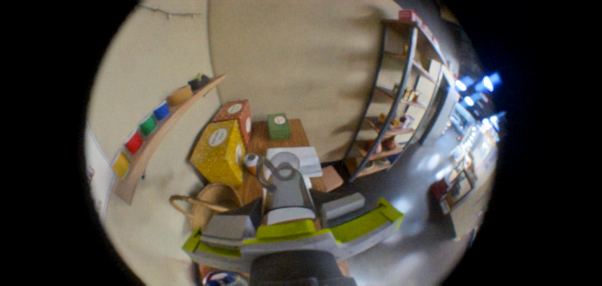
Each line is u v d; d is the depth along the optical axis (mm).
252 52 664
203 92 405
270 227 59
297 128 951
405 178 1478
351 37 627
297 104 1022
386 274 453
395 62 747
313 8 464
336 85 933
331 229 71
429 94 1021
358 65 804
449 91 848
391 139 1263
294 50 700
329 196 106
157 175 235
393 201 1220
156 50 145
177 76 331
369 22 500
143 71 126
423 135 2040
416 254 449
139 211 101
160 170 256
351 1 380
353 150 1632
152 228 124
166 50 199
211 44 535
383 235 54
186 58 356
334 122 1220
